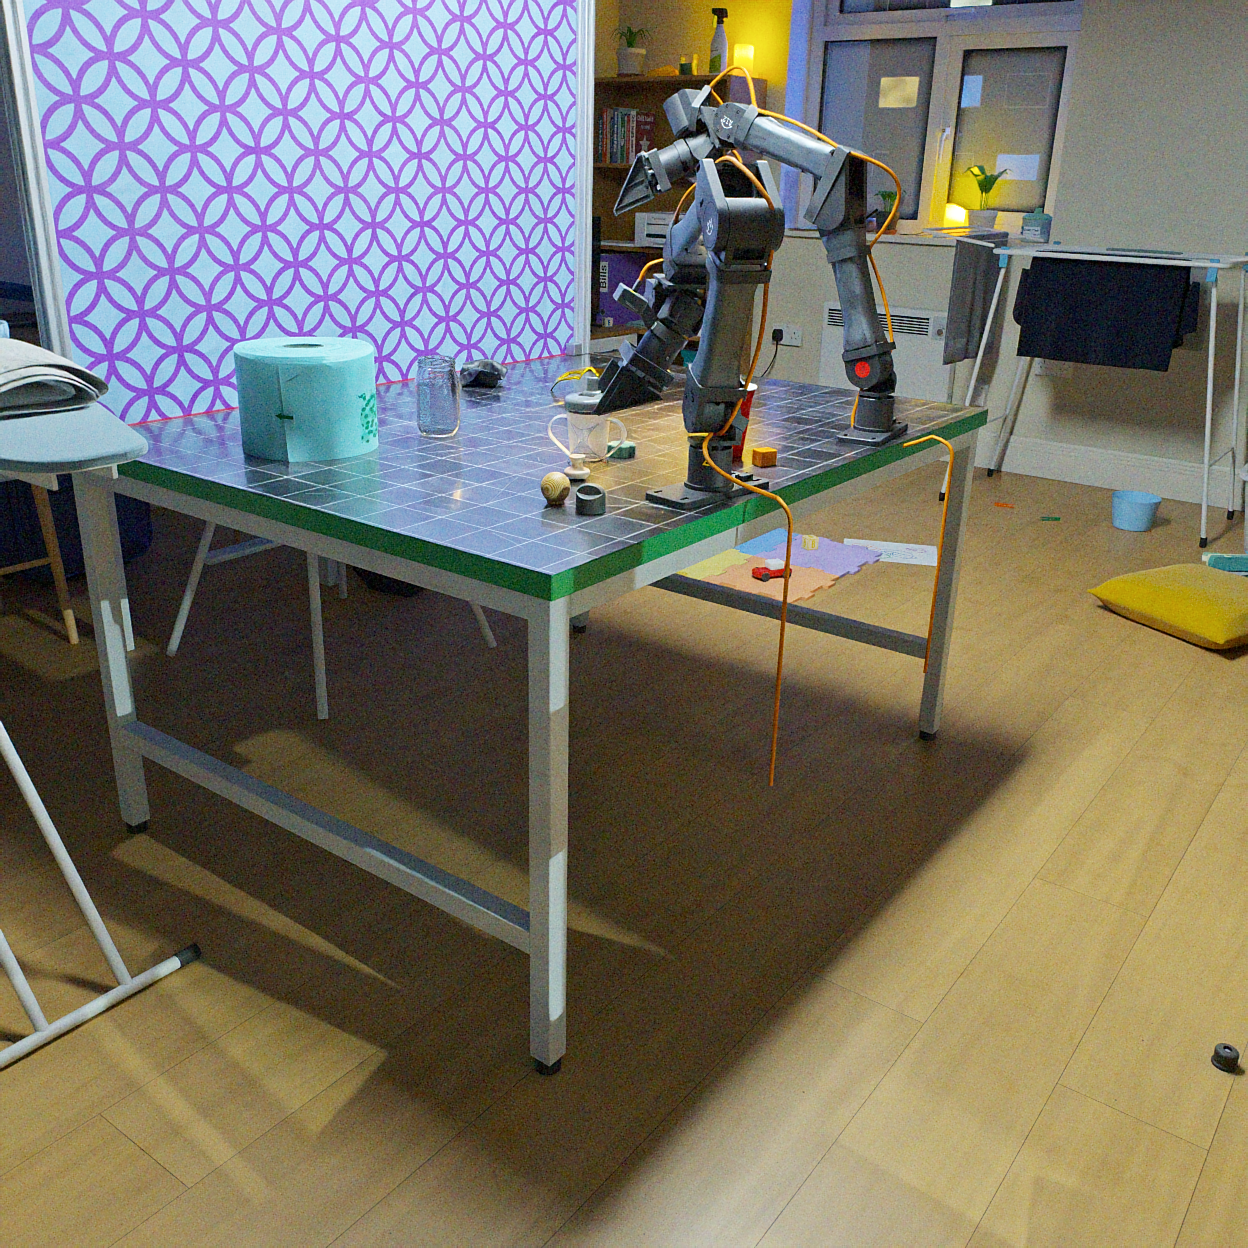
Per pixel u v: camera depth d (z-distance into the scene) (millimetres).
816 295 5179
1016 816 2241
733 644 3017
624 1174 1421
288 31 2021
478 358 2580
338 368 1734
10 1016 1653
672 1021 1678
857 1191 1406
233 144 1987
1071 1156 1465
